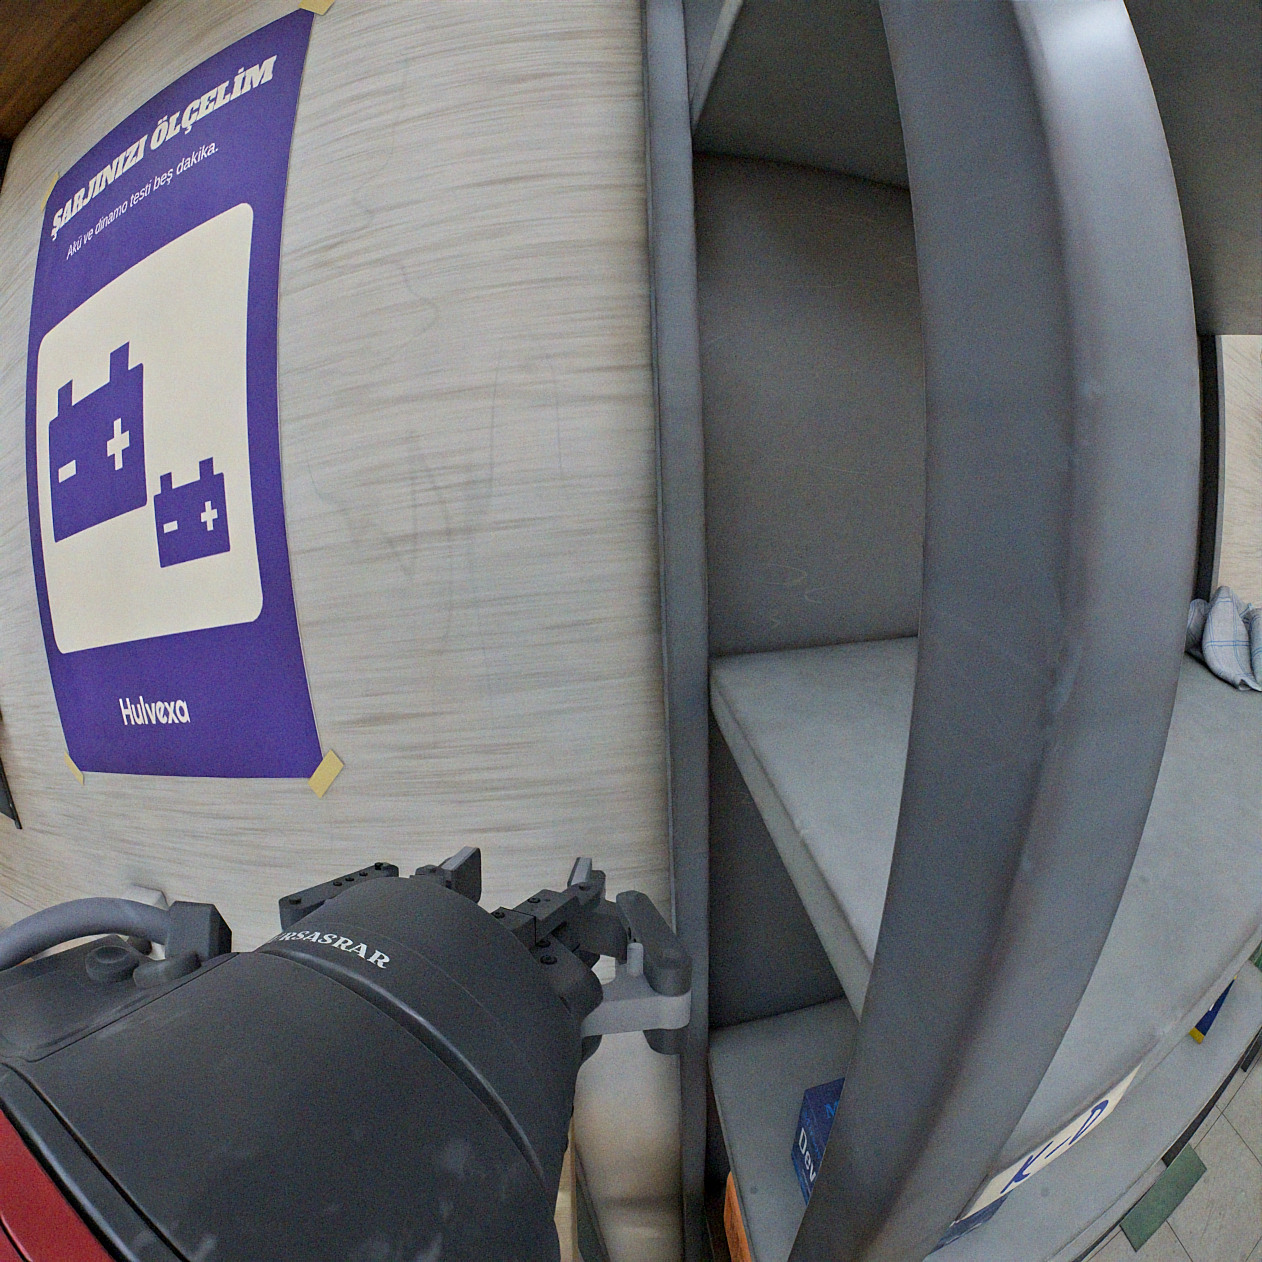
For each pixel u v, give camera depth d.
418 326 0.379
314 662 0.428
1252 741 0.221
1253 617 0.310
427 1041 0.065
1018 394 0.052
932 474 0.073
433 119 0.332
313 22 0.268
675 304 0.364
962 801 0.069
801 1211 0.359
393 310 0.372
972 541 0.065
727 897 0.527
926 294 0.066
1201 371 0.472
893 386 0.429
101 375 0.310
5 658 0.336
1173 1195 0.555
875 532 0.458
